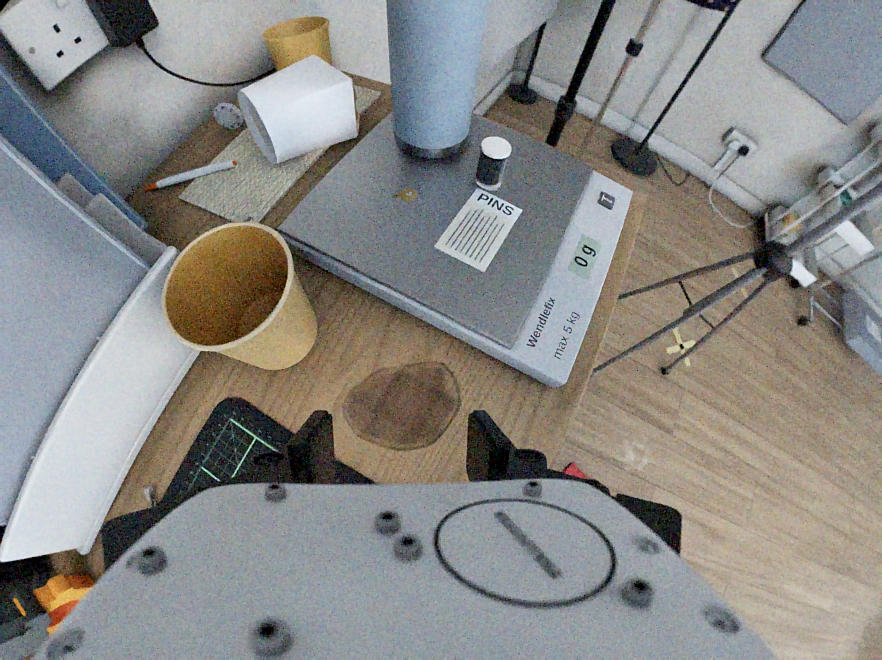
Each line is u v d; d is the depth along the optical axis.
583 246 0.310
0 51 0.117
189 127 0.369
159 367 0.232
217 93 0.376
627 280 1.222
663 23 0.977
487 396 0.288
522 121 1.470
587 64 0.504
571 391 0.295
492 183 0.307
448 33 0.196
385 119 0.340
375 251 0.284
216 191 0.331
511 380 0.294
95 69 0.214
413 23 0.190
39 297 0.131
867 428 1.126
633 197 0.381
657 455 1.018
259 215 0.324
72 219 0.134
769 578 0.889
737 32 0.842
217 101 0.384
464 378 0.291
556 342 0.276
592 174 0.346
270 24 0.373
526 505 0.062
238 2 0.308
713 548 0.924
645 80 1.233
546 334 0.278
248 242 0.229
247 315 0.285
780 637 0.808
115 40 0.186
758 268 0.548
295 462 0.100
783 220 1.277
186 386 0.266
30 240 0.114
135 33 0.193
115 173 0.306
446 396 0.284
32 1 0.105
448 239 0.291
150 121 0.312
